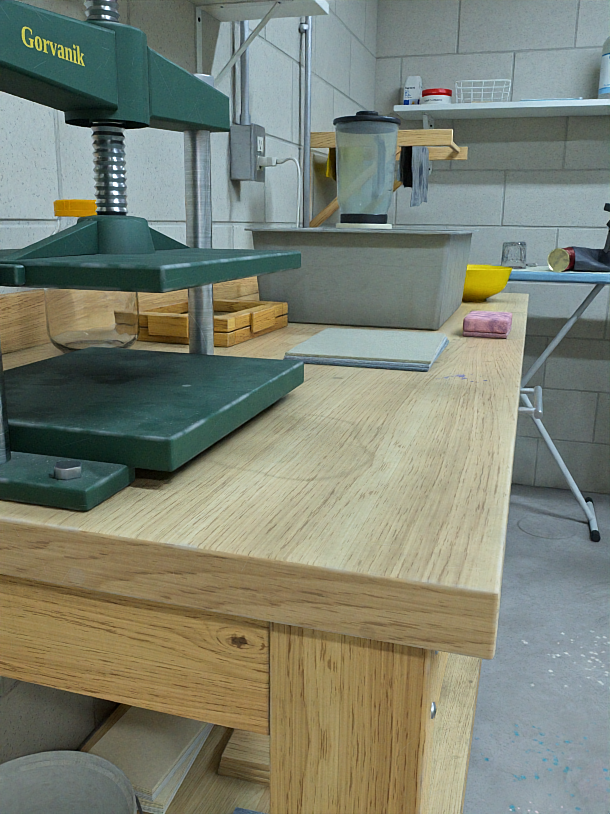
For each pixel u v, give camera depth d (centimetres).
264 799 104.1
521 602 203.2
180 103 59.8
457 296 135.3
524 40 257.9
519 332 112.1
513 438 56.4
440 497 43.9
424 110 251.1
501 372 81.4
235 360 67.9
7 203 89.8
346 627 35.3
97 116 51.2
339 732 39.6
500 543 37.7
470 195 275.2
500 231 275.0
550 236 270.3
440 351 92.1
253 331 101.1
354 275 113.4
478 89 265.9
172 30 125.2
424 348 89.3
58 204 84.6
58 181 99.0
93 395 53.7
